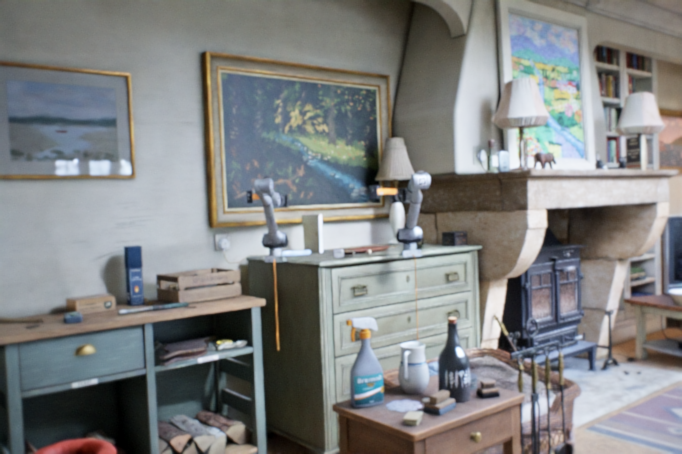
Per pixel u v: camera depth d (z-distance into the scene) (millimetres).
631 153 4179
